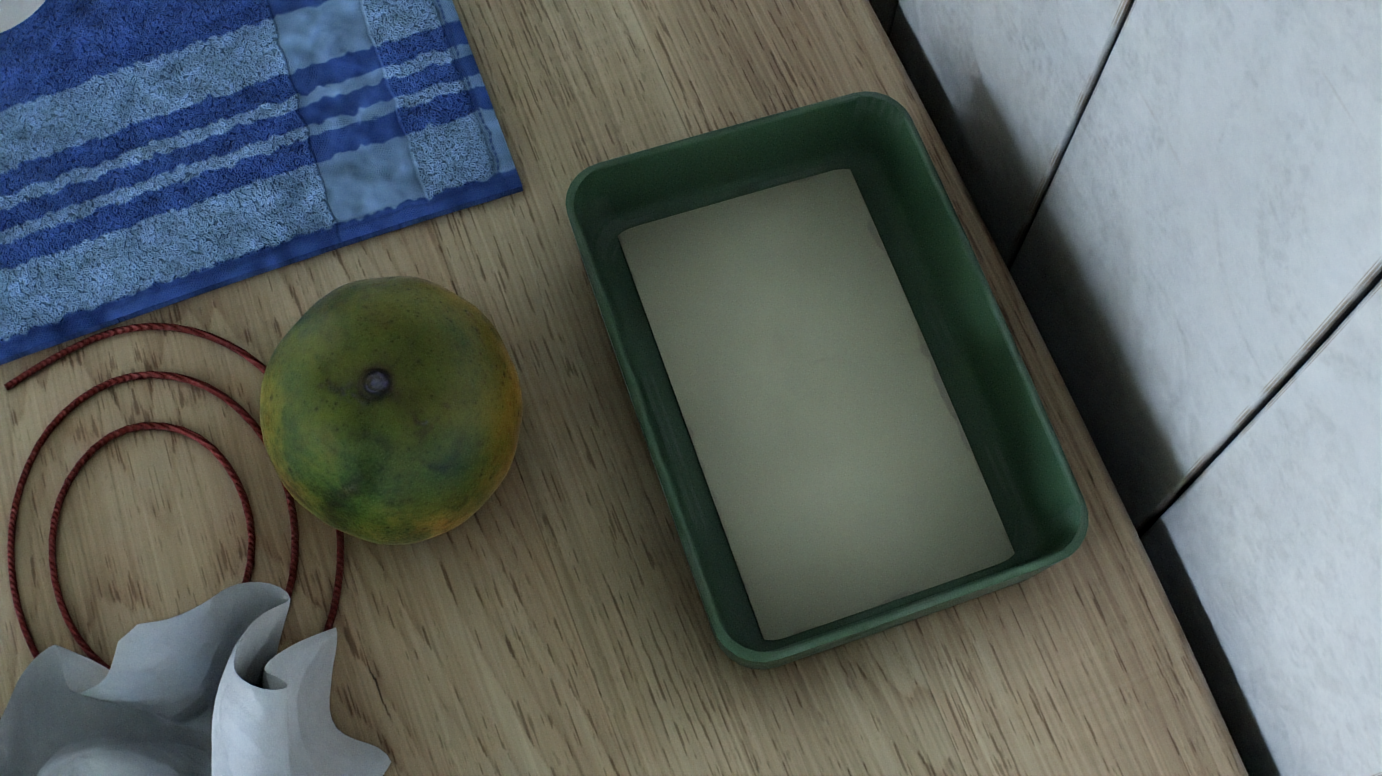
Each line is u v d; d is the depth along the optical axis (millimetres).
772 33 568
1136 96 430
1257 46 362
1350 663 409
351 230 526
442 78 551
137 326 512
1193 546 485
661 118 552
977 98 538
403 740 464
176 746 446
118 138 539
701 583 450
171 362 509
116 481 493
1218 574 473
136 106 544
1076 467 505
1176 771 467
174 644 419
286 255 522
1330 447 388
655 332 513
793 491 493
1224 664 487
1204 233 418
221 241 524
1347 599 401
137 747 427
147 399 504
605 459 501
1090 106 459
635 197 522
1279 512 425
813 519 490
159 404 504
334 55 554
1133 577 491
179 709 442
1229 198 399
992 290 529
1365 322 356
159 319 515
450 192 533
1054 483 475
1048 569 491
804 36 568
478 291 523
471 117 545
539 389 510
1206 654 499
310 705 445
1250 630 463
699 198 531
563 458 501
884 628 469
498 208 535
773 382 507
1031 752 468
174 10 561
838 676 476
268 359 511
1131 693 476
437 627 478
